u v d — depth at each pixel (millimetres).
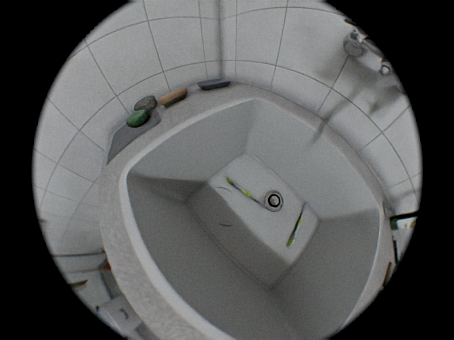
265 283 173
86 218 184
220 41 200
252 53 193
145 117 171
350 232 106
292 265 192
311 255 169
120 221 76
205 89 255
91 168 176
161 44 114
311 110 209
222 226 277
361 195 99
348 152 132
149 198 141
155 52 126
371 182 88
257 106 234
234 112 208
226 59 272
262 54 178
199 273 95
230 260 212
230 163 384
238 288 111
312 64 109
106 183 102
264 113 237
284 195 318
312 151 187
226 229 272
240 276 161
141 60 119
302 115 187
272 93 255
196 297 52
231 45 201
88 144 134
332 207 192
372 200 71
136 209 94
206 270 112
